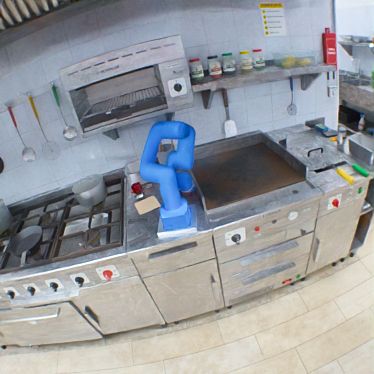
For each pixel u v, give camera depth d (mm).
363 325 1260
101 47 1249
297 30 1379
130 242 1120
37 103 1323
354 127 3185
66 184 1651
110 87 1361
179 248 1140
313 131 1538
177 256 1186
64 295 1162
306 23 1355
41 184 1606
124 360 1450
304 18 1334
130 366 1409
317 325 1381
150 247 1085
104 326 1414
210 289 1388
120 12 1161
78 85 1011
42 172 1564
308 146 1533
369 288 1459
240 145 1689
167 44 1000
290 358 1253
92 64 977
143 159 1081
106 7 1125
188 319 1660
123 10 1158
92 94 1358
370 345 1141
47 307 1197
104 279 1174
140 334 1614
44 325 1290
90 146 1553
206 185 1396
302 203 1139
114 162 1648
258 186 1291
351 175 1193
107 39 1232
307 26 1368
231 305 1653
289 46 1436
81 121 1111
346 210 1300
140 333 1621
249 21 1314
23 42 1103
